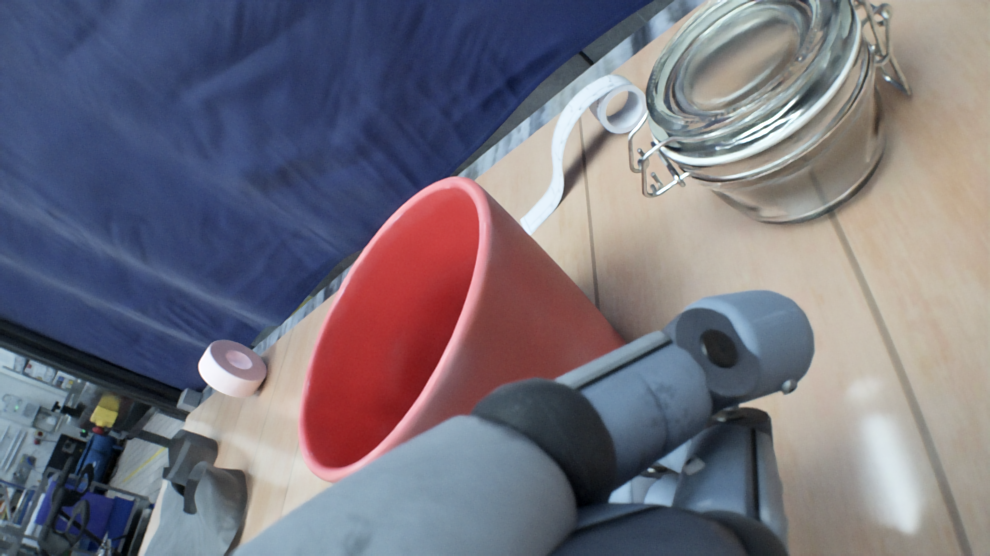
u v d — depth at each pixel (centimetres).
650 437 6.1
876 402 13.8
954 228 14.1
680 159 16.6
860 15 19.9
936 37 16.9
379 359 22.3
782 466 15.0
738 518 5.3
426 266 22.4
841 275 16.2
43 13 33.8
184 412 81.6
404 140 42.4
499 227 15.2
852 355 14.9
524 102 56.9
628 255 24.1
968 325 12.8
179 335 70.9
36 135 43.6
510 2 35.1
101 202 49.4
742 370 7.0
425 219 20.8
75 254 58.1
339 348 21.5
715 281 19.9
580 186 29.4
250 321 68.3
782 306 7.9
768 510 5.5
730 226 20.5
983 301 12.8
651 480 10.7
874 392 14.0
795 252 17.8
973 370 12.3
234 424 59.5
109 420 187.5
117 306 64.9
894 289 14.8
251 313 63.3
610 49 51.5
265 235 54.1
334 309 21.7
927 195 15.1
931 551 11.3
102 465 687.8
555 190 30.6
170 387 82.3
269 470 45.0
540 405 5.6
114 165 46.7
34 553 603.1
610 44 51.1
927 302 13.9
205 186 49.0
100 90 39.4
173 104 40.1
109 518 354.9
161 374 79.3
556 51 37.9
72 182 47.5
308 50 36.6
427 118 41.0
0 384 665.7
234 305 62.1
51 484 329.4
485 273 14.0
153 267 57.2
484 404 6.0
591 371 6.4
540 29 36.6
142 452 572.4
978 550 10.5
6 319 69.0
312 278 58.9
